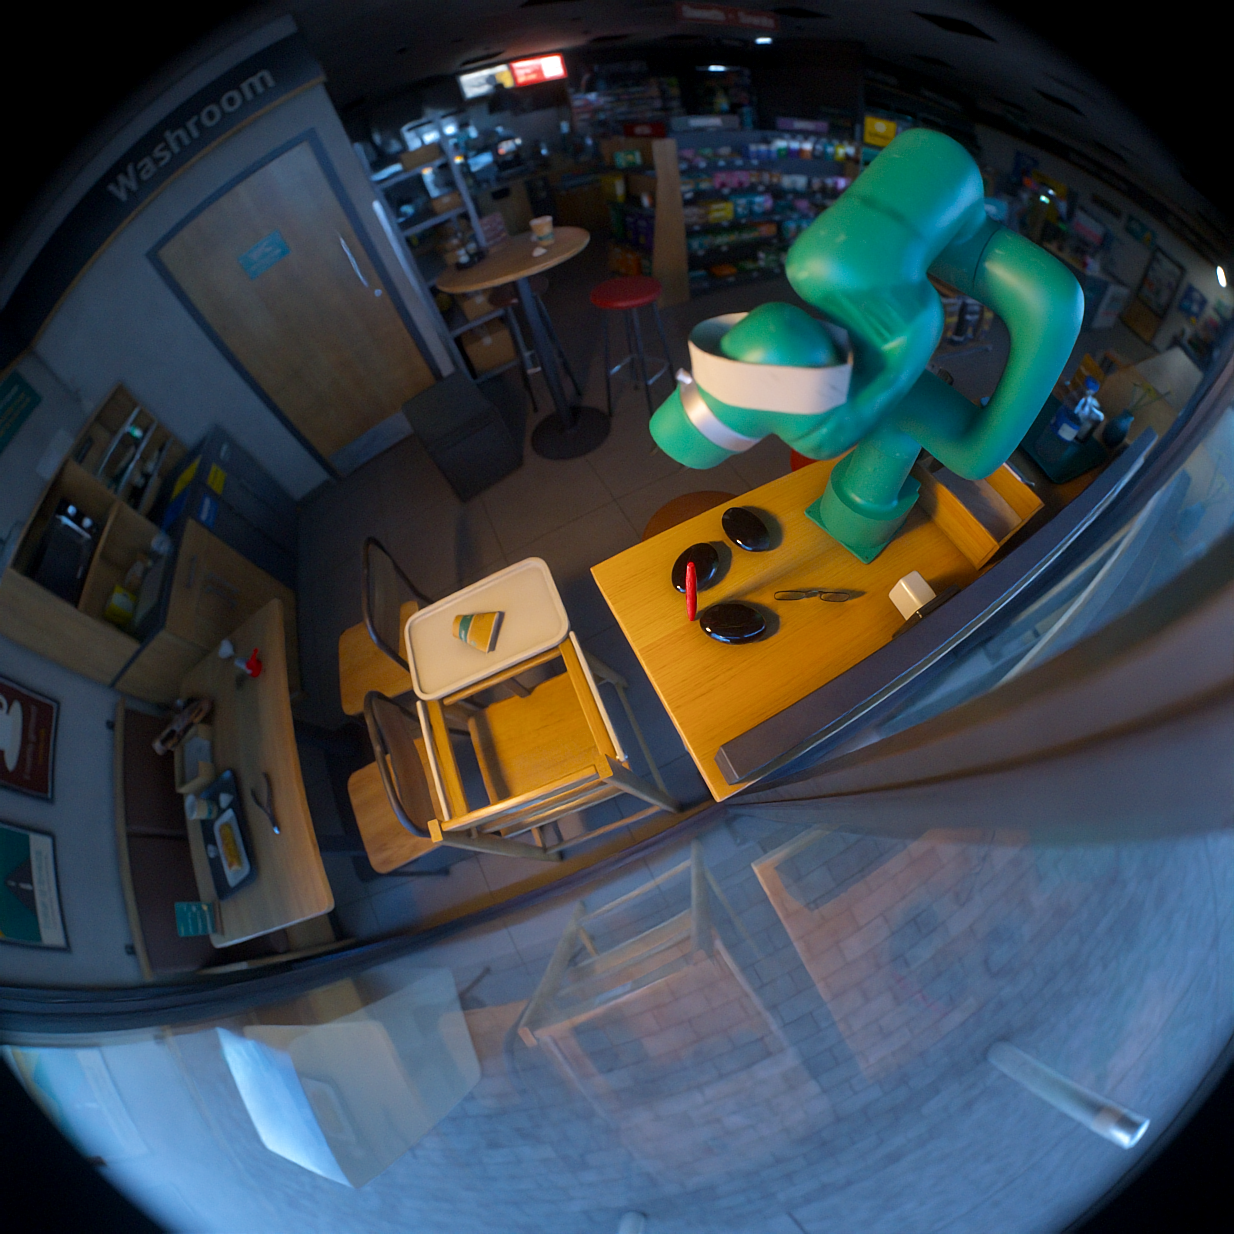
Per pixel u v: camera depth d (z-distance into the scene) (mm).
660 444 341
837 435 253
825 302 210
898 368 215
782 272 2718
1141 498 464
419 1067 883
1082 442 576
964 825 152
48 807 530
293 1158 364
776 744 407
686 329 2562
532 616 966
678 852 1412
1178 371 453
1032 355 190
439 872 1423
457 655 960
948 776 155
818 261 185
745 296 2695
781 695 527
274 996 505
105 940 522
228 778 967
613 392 2363
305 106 524
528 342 2792
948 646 508
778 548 605
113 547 1116
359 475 2507
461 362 2300
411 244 2308
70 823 609
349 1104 566
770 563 598
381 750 830
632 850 1348
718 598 590
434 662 963
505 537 2048
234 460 1793
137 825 911
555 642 918
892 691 502
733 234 2318
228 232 872
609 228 2524
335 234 1241
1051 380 200
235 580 1590
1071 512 436
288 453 2136
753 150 1711
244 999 437
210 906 792
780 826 1387
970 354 2192
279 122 524
